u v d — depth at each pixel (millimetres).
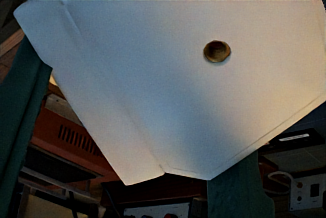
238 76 112
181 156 129
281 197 935
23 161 94
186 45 109
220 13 103
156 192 879
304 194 763
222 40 107
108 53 112
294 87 112
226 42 107
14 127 96
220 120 120
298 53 107
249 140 123
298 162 737
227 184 133
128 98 119
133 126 124
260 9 101
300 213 768
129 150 129
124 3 104
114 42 110
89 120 124
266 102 116
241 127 121
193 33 107
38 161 698
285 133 639
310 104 115
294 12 101
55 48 112
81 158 671
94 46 111
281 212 917
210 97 116
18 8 107
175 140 125
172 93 117
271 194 936
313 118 584
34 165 724
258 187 130
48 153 666
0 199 83
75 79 117
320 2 98
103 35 109
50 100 648
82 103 121
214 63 112
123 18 106
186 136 124
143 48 110
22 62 111
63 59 114
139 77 115
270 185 879
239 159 127
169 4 103
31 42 112
